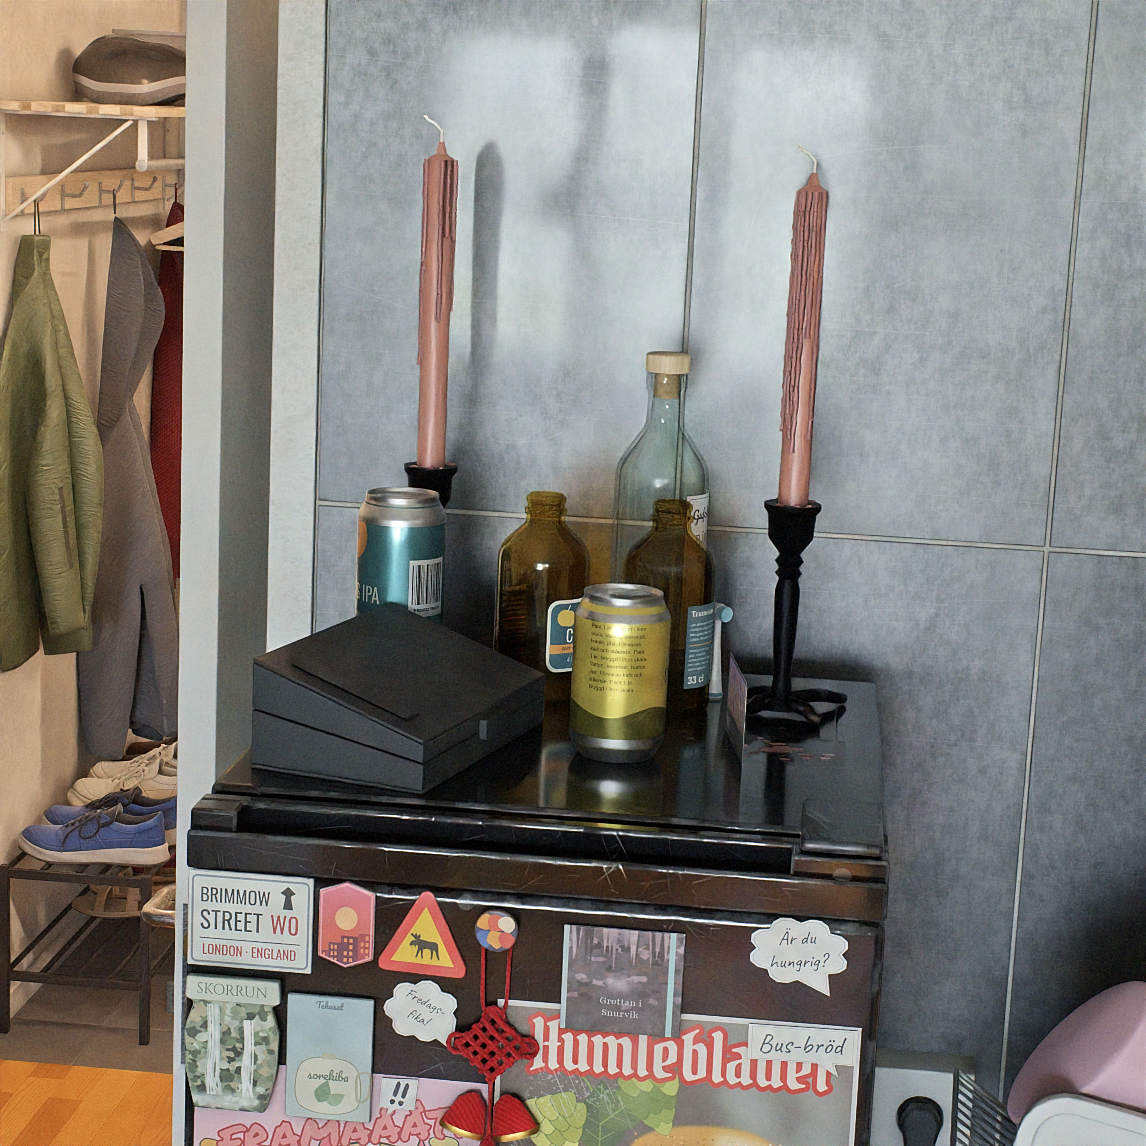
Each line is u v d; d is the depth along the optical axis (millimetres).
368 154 1921
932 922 1991
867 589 1943
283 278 1947
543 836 1474
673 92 1884
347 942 1466
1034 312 1885
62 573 4511
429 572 1748
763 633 1960
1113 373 1888
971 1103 1974
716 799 1536
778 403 1922
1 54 4351
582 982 1454
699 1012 1453
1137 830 1956
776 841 1460
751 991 1447
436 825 1481
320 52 1908
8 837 4673
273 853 1465
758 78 1875
